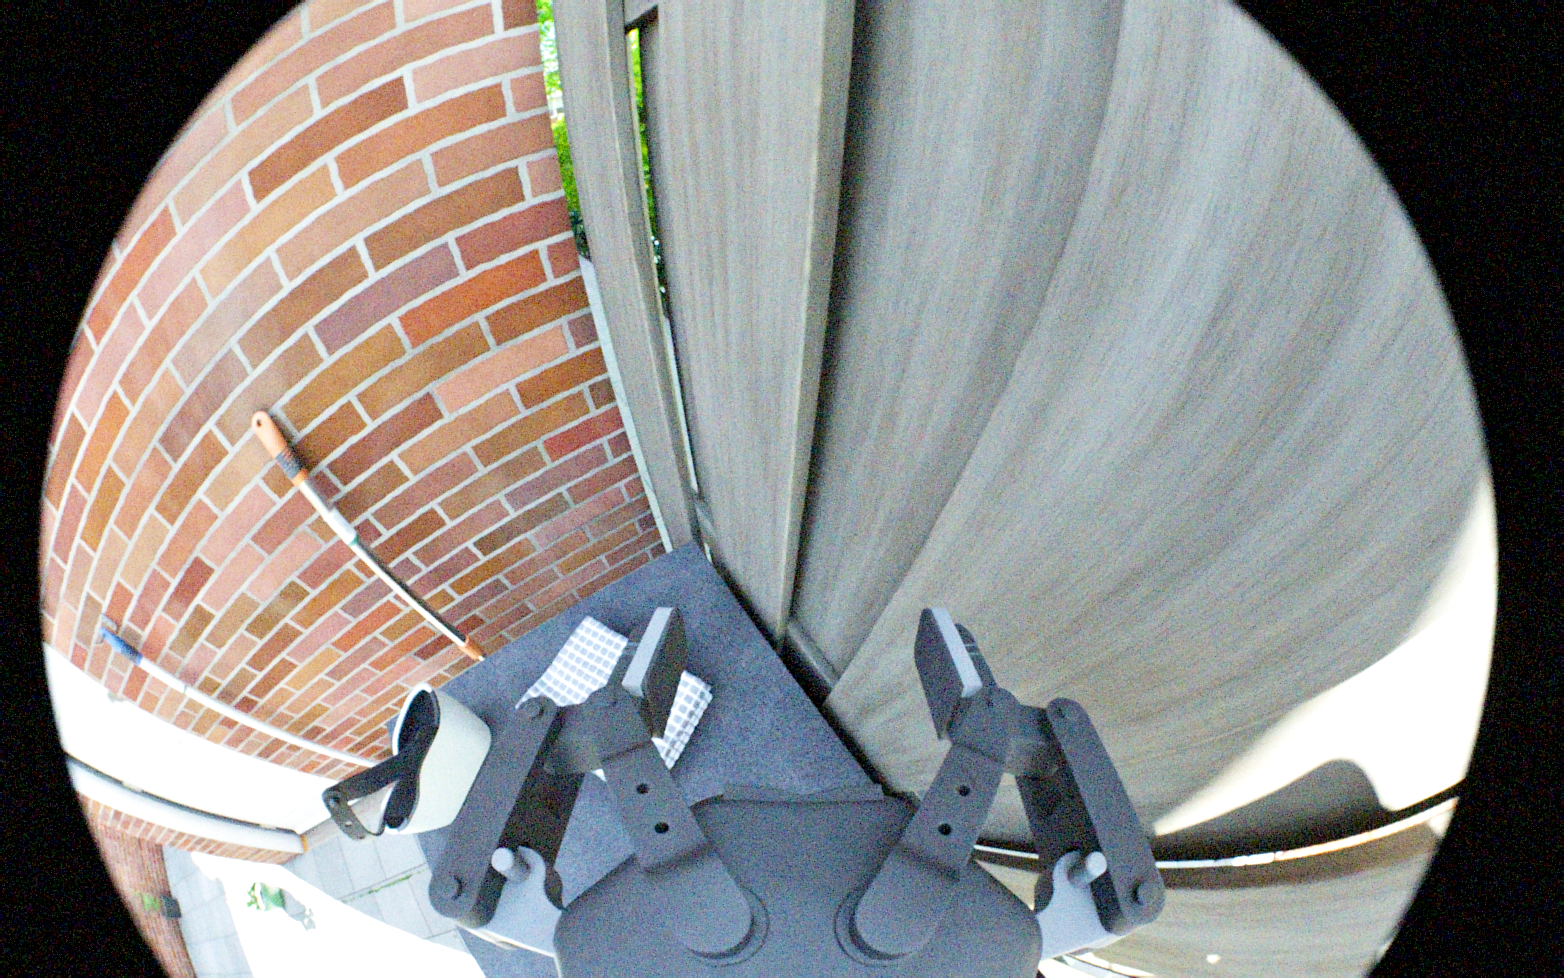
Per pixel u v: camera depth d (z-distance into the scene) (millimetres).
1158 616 90
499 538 708
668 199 249
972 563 160
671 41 93
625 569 1039
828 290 163
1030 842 261
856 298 174
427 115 156
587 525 843
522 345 483
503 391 515
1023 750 80
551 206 353
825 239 140
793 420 226
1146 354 63
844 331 195
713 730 441
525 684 457
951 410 166
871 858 58
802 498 295
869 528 276
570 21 110
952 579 177
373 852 949
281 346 217
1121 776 153
